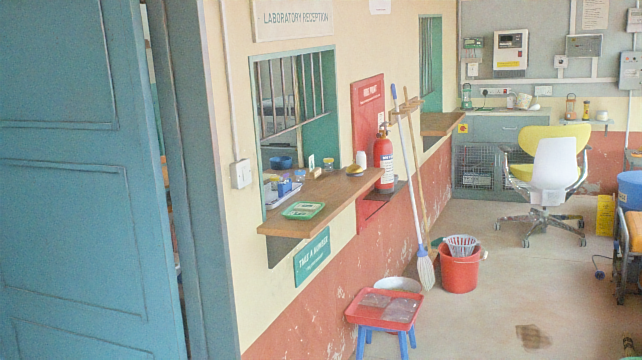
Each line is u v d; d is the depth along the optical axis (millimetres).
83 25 1756
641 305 3344
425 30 4586
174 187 1824
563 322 3212
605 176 5292
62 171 1969
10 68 1950
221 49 1751
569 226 4276
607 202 4332
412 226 4181
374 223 3305
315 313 2543
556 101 5289
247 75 1902
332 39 2581
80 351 2187
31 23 1851
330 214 2094
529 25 5195
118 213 1901
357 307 2978
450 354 2970
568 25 5073
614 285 3606
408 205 4039
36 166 2010
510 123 5133
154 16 1686
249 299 1984
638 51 4818
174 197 1834
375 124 3170
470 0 5335
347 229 2882
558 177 4096
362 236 3111
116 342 2078
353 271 2998
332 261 2708
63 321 2185
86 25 1750
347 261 2905
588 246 4227
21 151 2037
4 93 1997
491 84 5457
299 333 2392
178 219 1851
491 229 4681
